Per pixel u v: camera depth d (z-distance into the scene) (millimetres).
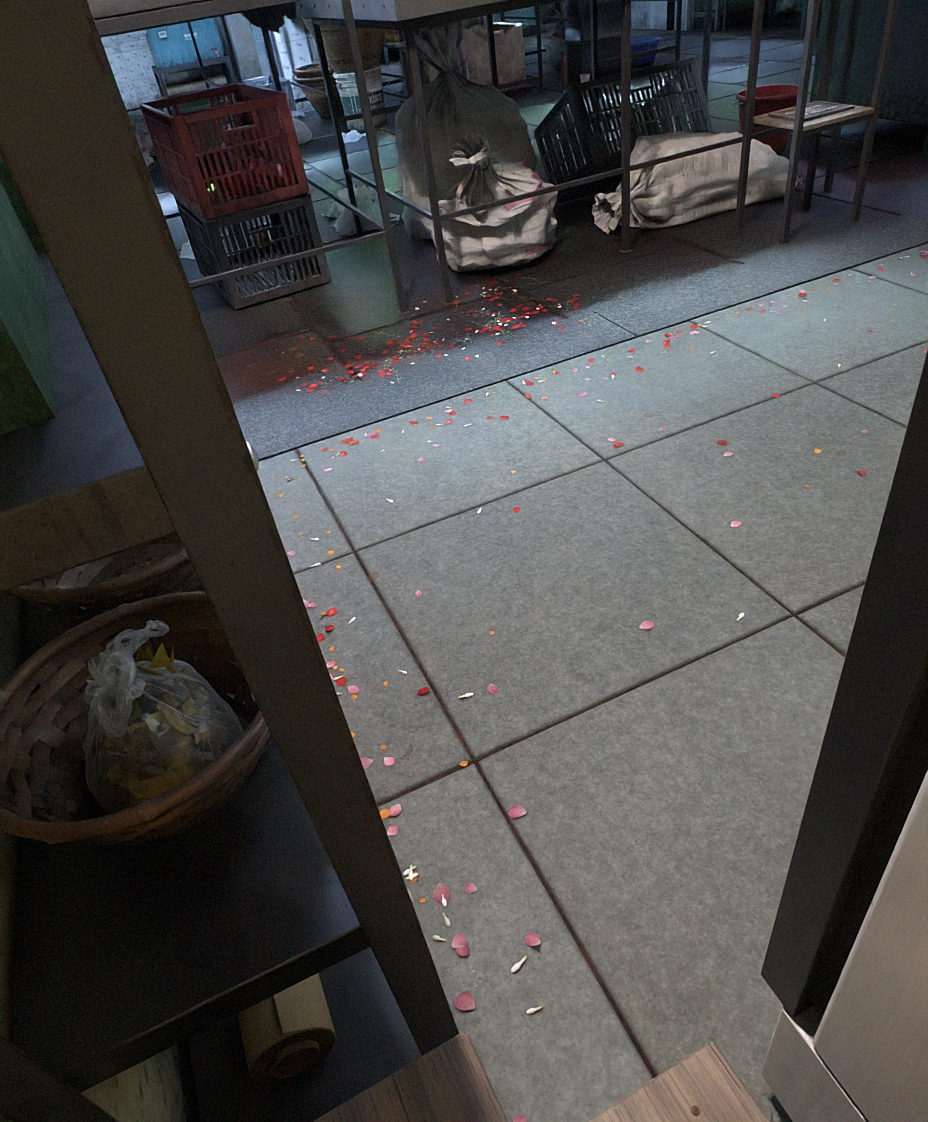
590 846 949
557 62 5913
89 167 196
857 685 390
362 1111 344
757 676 1120
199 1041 718
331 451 1787
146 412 235
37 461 261
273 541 279
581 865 931
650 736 1063
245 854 499
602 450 1643
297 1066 673
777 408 1684
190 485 254
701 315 2106
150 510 257
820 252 2346
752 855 914
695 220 2727
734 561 1319
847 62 2526
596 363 1964
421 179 2719
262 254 3045
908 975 439
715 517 1418
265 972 440
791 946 562
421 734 1116
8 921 492
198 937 460
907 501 319
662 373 1877
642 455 1609
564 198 3030
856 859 457
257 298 2612
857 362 1798
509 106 2698
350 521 1557
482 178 2408
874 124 2340
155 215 207
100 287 211
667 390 1809
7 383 274
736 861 911
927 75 2877
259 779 544
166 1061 668
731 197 2737
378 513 1566
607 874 918
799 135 2253
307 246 2783
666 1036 780
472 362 2056
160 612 590
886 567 343
